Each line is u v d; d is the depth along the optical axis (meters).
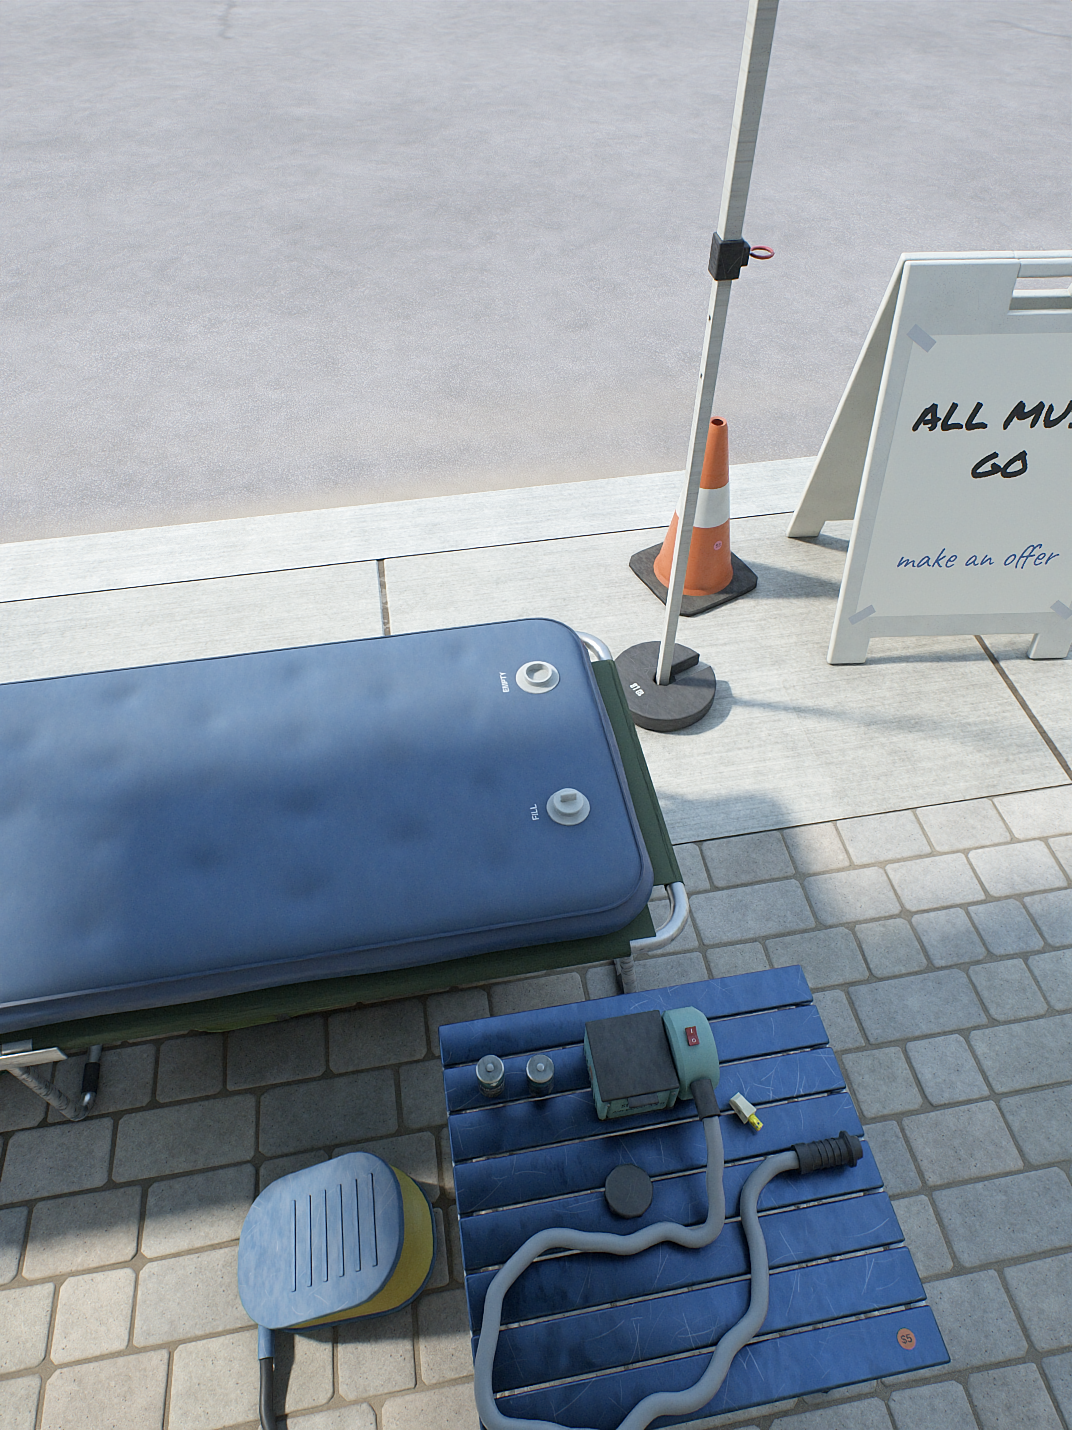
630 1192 1.065
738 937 1.767
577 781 1.378
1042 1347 1.348
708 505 2.200
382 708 1.476
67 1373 1.329
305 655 1.551
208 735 1.439
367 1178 1.359
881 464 1.935
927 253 1.741
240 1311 1.377
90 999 1.196
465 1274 1.038
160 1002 1.216
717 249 1.379
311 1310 1.293
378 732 1.439
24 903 1.250
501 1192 1.081
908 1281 1.022
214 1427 1.290
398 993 1.272
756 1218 1.048
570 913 1.262
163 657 2.245
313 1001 1.255
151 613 2.344
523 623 1.603
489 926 1.250
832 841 1.905
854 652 2.199
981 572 2.087
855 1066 1.609
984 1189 1.483
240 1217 1.458
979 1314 1.374
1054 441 1.918
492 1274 1.027
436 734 1.436
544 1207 1.070
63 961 1.198
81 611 2.349
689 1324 0.997
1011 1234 1.441
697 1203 1.073
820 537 2.532
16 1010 1.185
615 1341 0.987
